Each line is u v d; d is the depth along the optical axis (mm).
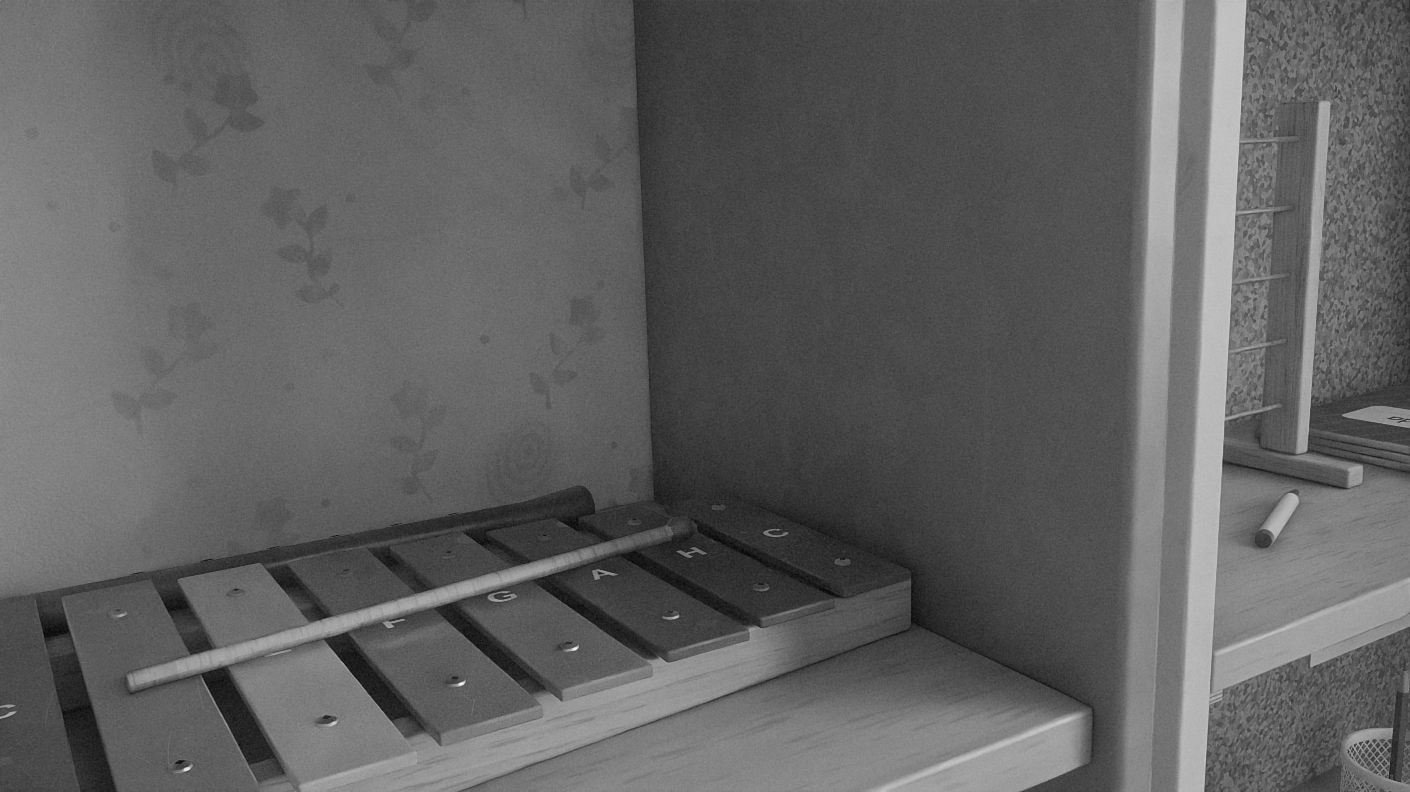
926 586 453
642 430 624
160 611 416
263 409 524
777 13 484
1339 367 886
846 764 359
